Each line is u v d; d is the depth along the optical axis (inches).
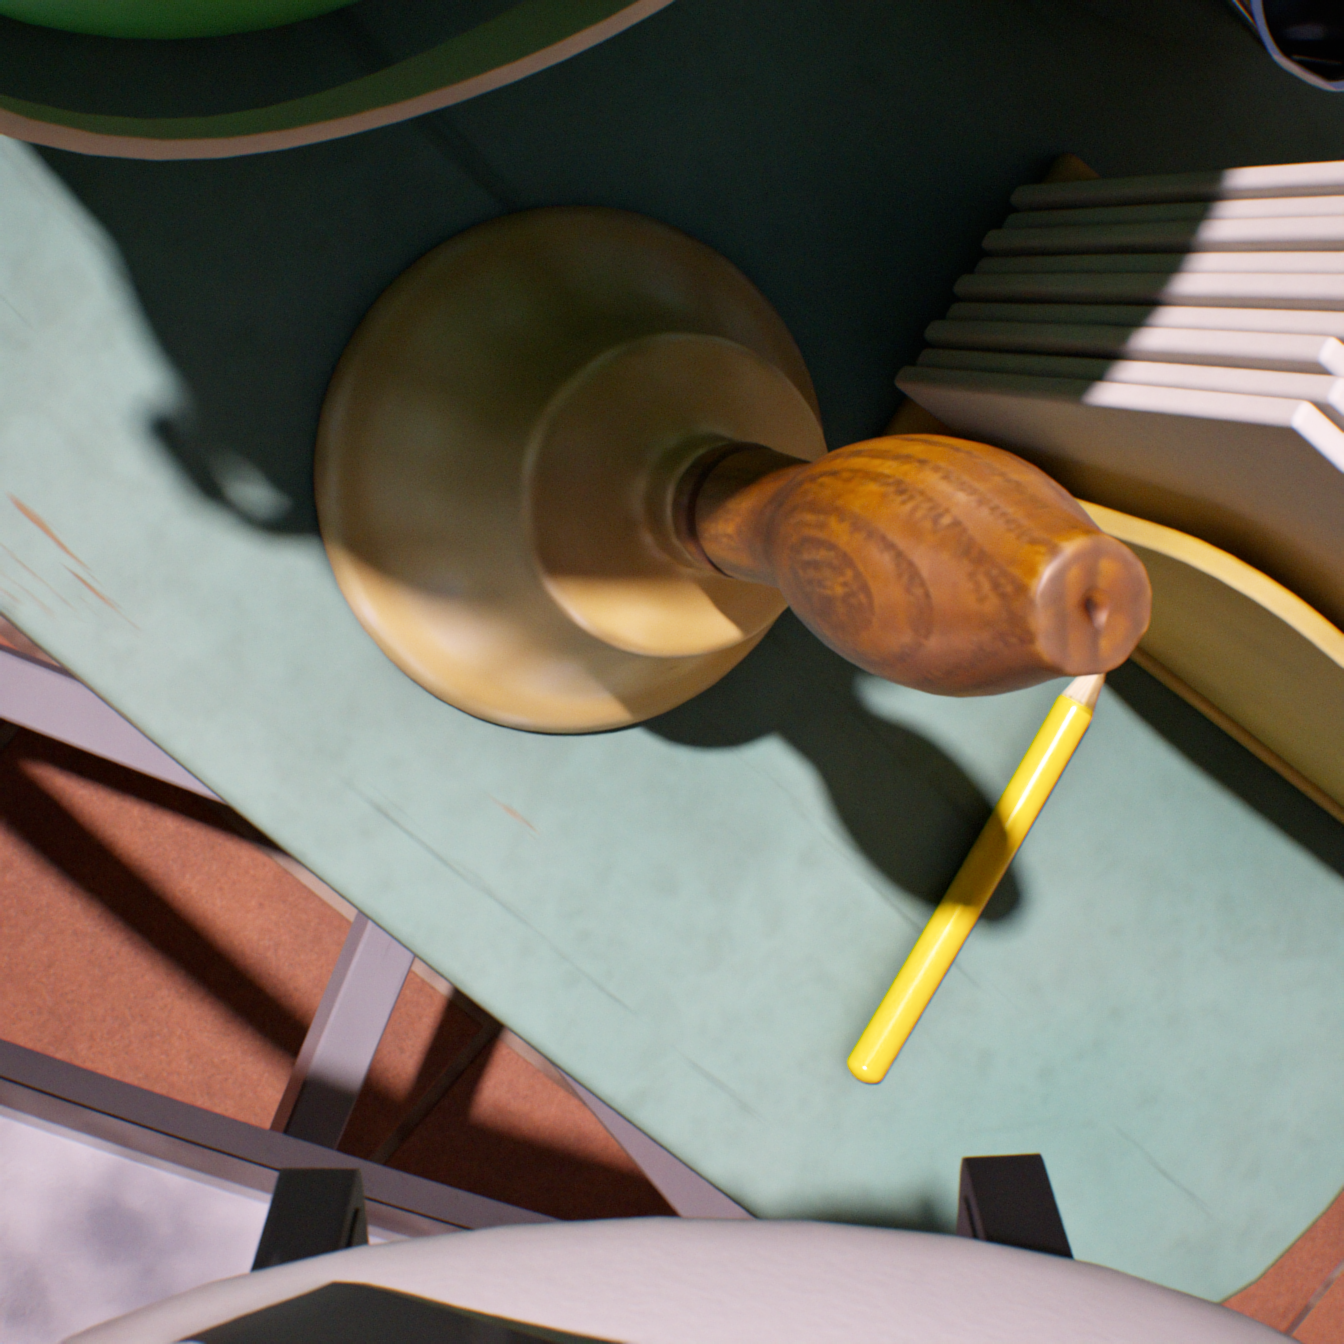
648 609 11.15
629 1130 23.18
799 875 14.13
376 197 12.54
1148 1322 2.83
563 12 9.30
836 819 14.15
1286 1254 52.86
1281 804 15.30
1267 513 10.95
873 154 13.49
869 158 13.49
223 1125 14.69
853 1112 14.56
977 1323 2.72
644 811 13.71
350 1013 35.33
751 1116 14.31
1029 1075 14.97
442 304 12.37
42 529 12.23
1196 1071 15.45
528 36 9.22
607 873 13.70
